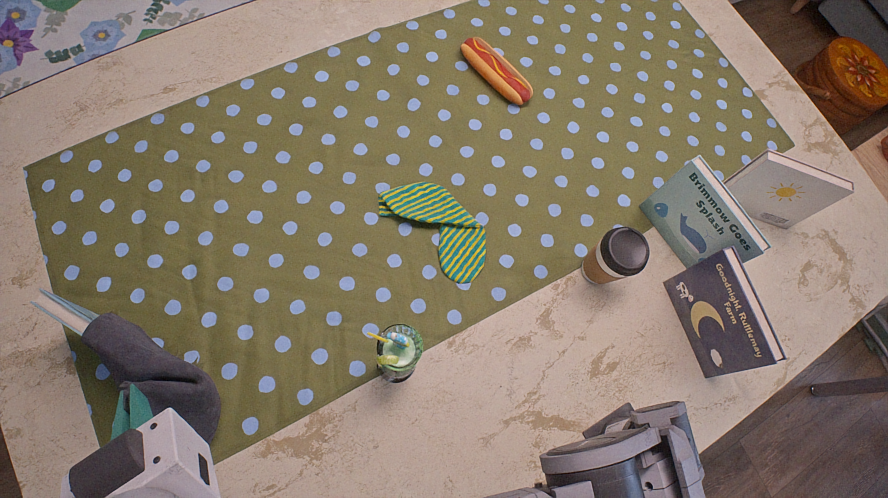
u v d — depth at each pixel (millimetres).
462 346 687
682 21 956
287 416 630
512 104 836
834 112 1746
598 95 864
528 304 719
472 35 878
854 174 880
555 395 678
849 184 683
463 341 690
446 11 891
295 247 708
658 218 767
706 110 883
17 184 691
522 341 699
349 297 692
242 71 800
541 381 683
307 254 706
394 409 649
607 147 828
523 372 684
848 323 769
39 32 683
